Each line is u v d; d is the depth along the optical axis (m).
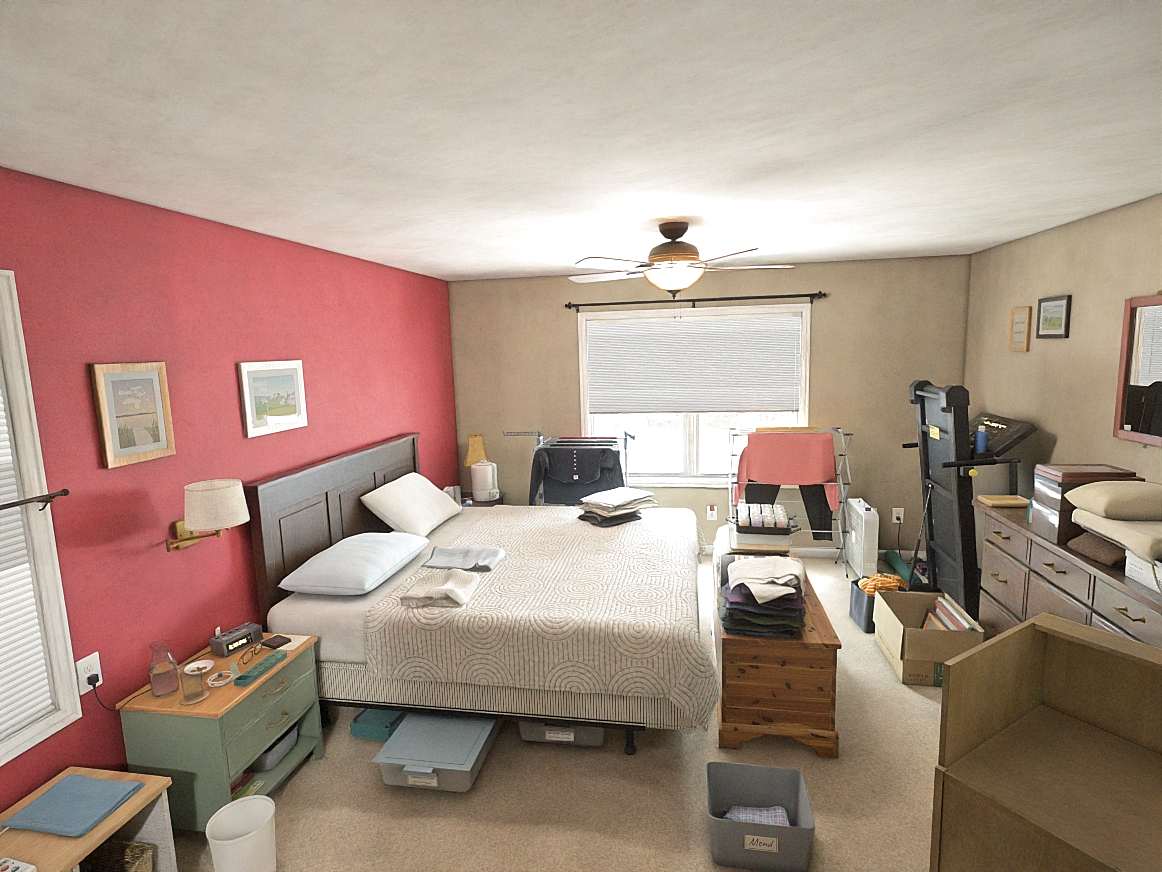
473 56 1.276
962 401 3.580
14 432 1.924
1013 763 1.826
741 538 3.336
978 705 1.879
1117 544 2.324
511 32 1.184
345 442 3.766
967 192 2.624
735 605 2.715
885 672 3.342
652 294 5.074
